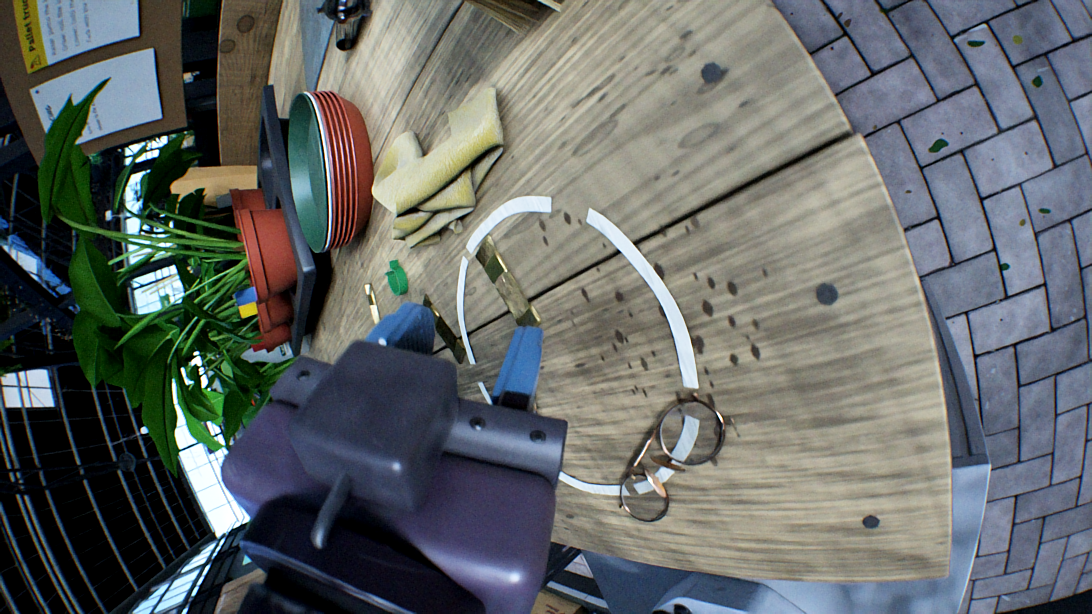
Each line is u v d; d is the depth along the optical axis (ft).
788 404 0.440
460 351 0.950
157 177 1.000
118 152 26.013
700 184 0.439
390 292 1.186
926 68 1.522
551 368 0.737
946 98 1.510
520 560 0.256
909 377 0.325
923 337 0.306
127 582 12.622
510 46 0.559
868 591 0.854
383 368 0.300
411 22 0.719
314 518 0.224
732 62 0.359
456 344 0.953
